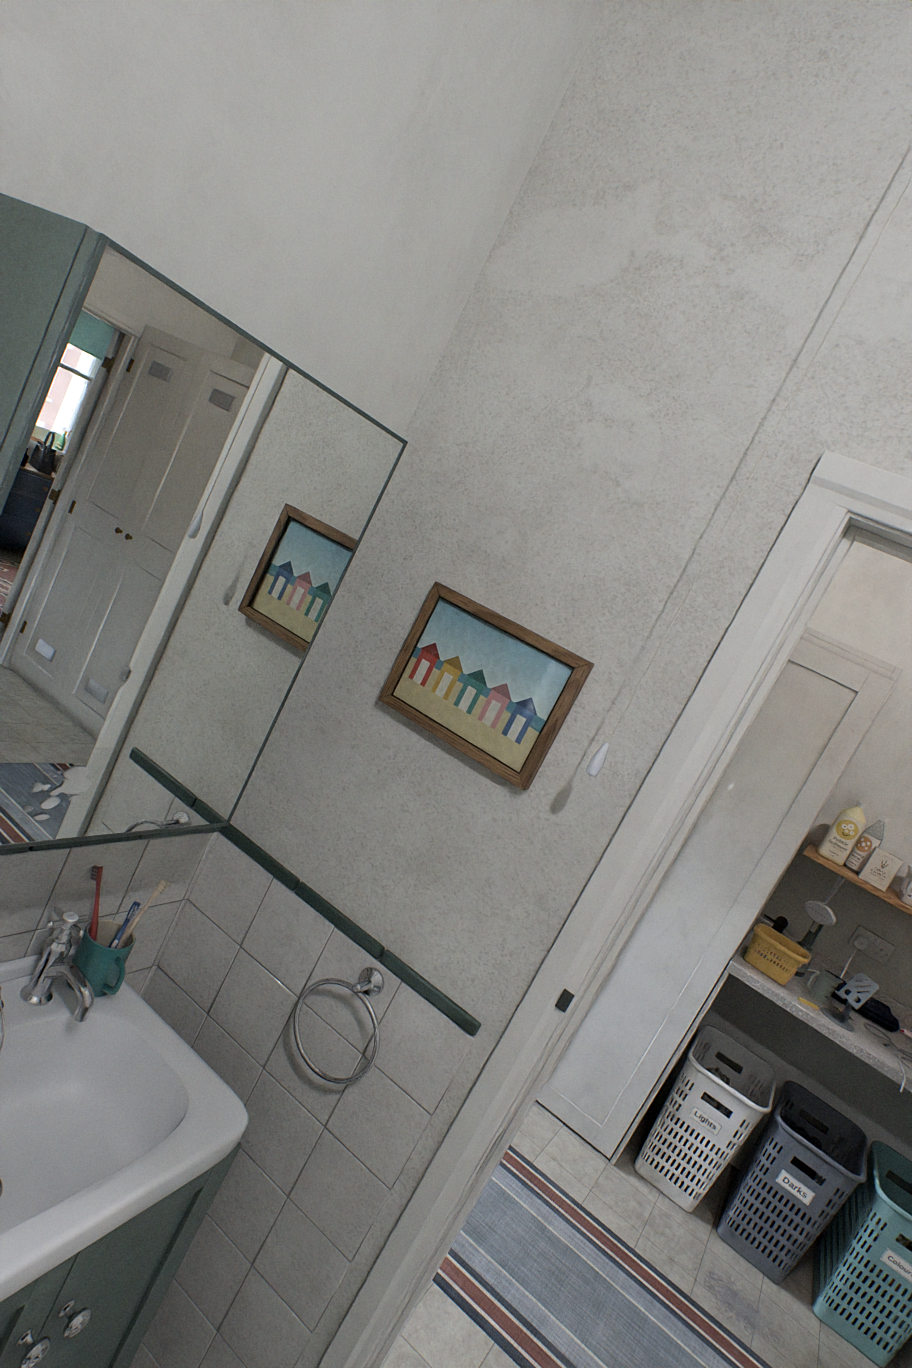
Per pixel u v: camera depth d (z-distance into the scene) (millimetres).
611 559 1223
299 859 1438
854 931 3186
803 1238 2714
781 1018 3283
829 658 2748
